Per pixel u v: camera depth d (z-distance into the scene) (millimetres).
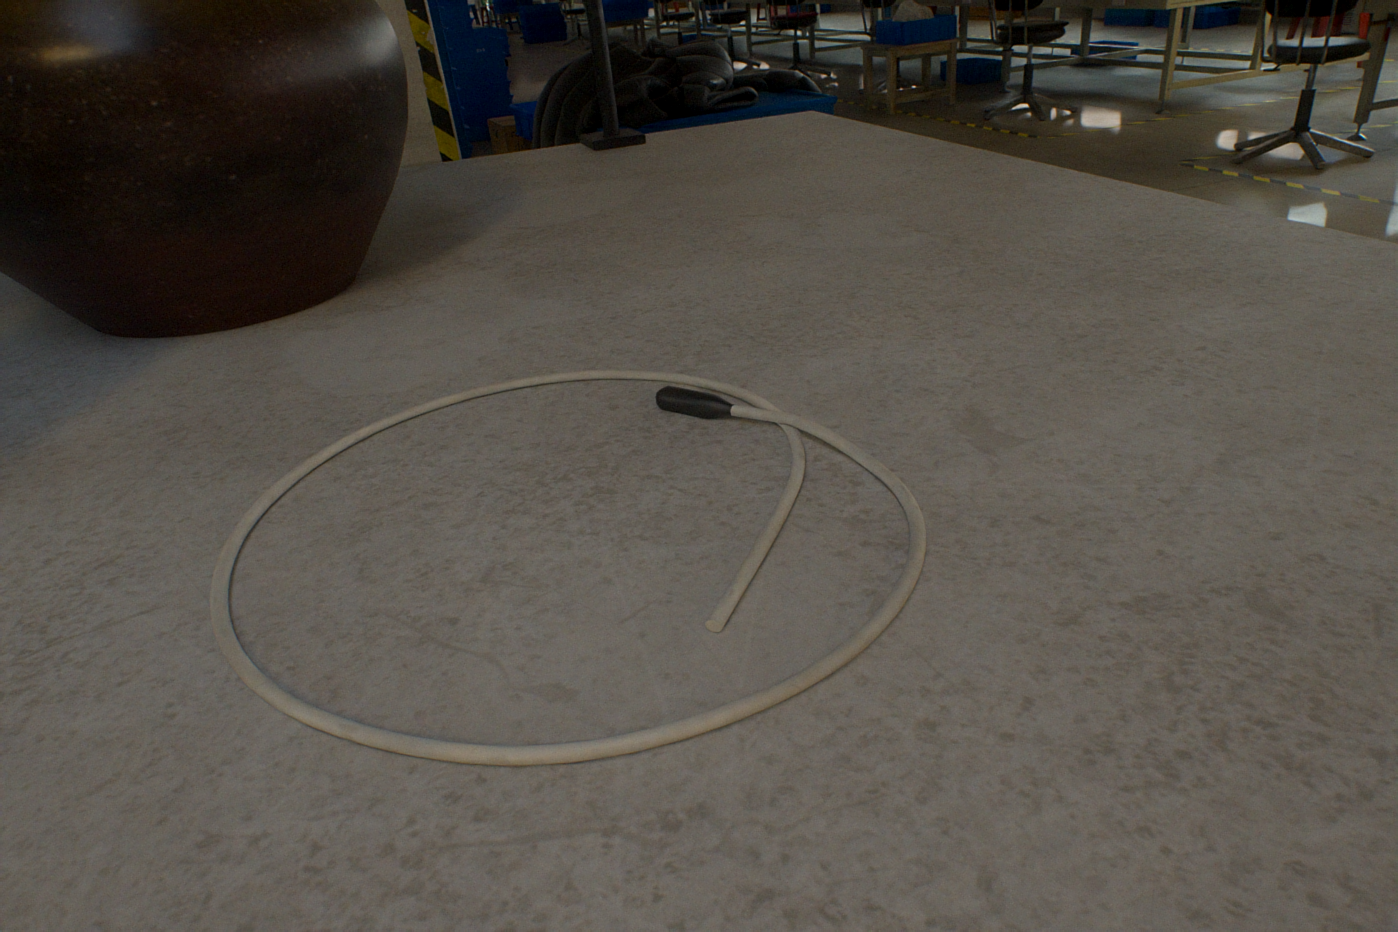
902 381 445
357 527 365
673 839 224
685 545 335
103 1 461
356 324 585
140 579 344
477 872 220
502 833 229
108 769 259
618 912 208
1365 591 283
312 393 490
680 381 460
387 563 340
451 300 613
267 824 238
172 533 372
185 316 572
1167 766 231
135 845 235
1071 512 334
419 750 251
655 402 446
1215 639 270
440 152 2436
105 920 216
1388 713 240
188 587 337
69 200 488
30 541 376
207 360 548
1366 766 226
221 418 470
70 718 279
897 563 315
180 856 231
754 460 387
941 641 279
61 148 470
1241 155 3980
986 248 620
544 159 1043
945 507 344
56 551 367
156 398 501
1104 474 355
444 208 861
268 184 524
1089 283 544
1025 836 217
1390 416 377
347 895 217
